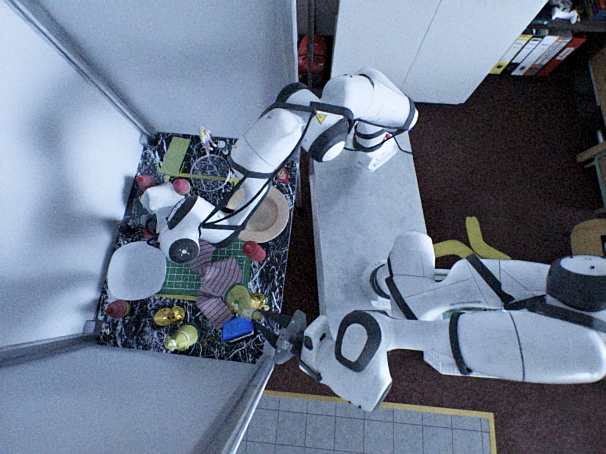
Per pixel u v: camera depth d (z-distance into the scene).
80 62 0.781
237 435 0.445
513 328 0.432
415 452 1.510
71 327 0.888
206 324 0.966
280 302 0.982
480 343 0.444
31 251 0.736
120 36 0.724
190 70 0.814
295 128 0.606
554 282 0.459
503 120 2.050
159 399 0.579
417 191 1.146
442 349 0.548
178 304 0.986
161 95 0.940
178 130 1.149
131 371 0.727
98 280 0.982
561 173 1.931
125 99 0.971
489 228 1.835
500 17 1.399
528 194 1.894
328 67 2.057
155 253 1.025
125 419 0.485
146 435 0.443
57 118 0.771
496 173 1.939
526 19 1.398
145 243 1.011
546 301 0.500
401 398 1.580
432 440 1.523
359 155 1.117
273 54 0.726
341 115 0.653
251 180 0.652
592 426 1.529
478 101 2.097
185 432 0.465
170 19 0.660
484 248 1.790
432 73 1.774
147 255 1.025
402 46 1.605
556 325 0.417
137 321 0.954
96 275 0.970
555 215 1.851
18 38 0.656
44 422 0.448
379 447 1.518
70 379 0.631
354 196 1.144
